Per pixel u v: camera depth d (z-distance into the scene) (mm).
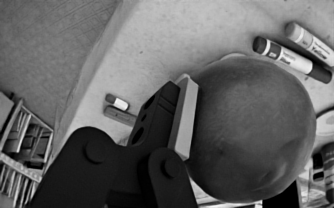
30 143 2073
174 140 64
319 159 441
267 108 74
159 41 283
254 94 77
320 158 442
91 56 385
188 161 63
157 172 52
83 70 398
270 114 73
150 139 63
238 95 79
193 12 242
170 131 70
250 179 76
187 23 255
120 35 284
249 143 74
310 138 77
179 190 52
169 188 51
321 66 247
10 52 1429
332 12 195
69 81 1605
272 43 240
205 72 96
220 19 243
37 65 1509
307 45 219
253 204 814
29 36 1281
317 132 374
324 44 221
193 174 90
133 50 301
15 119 2011
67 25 1184
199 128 83
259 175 74
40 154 3317
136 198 54
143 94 375
